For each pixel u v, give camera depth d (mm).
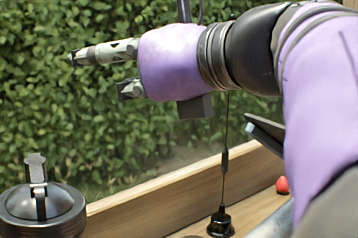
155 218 896
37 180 597
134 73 3719
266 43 499
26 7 3392
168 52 540
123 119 3799
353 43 253
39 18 3240
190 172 924
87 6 3666
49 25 3208
